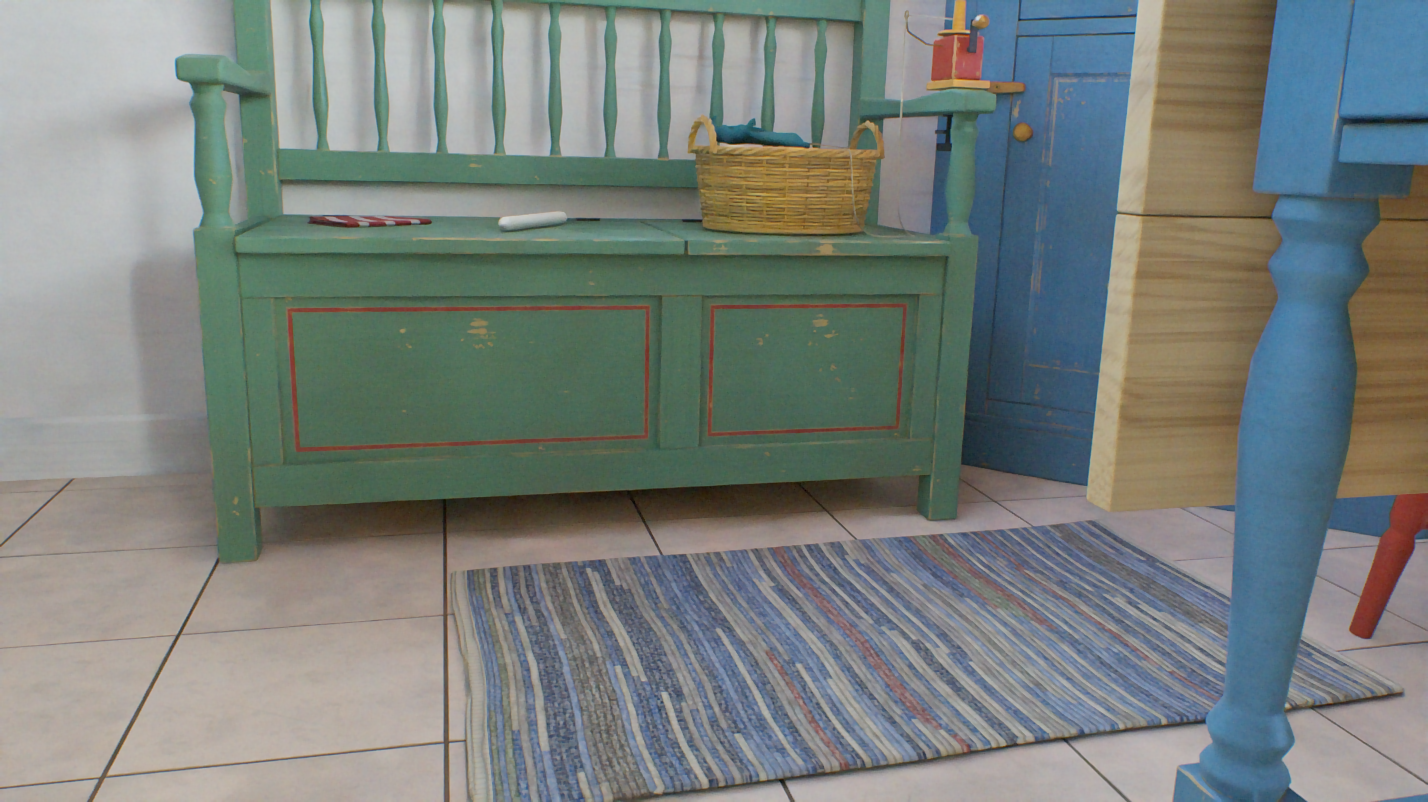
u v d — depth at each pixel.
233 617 1.322
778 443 1.663
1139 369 0.665
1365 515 1.729
